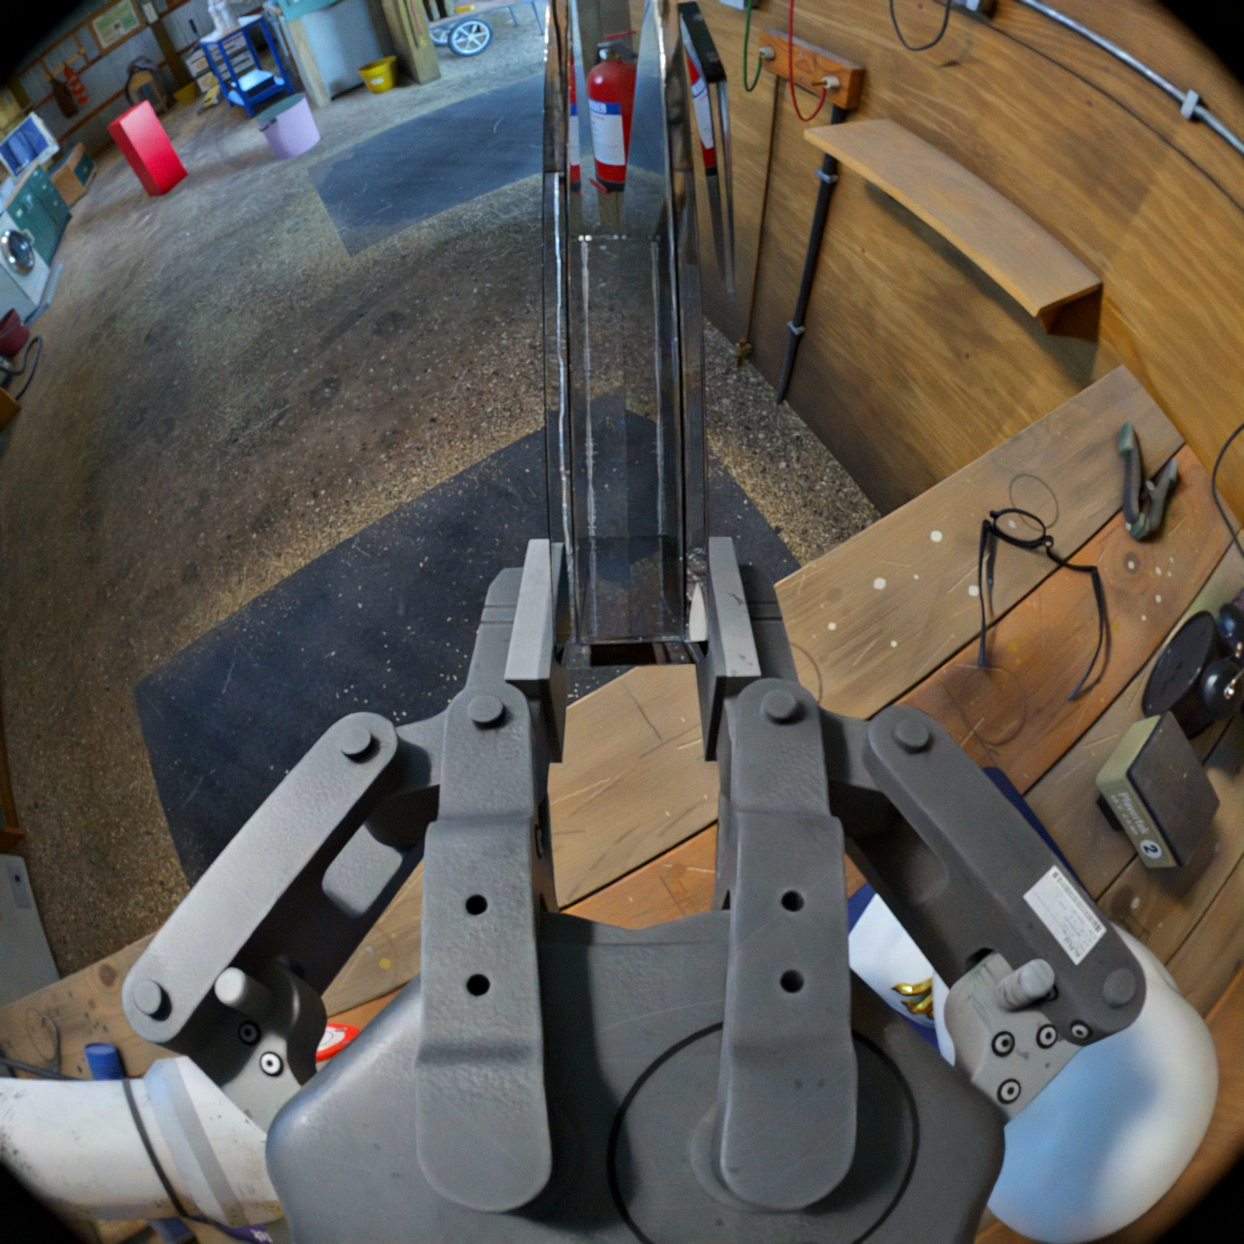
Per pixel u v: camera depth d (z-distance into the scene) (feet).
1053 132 1.604
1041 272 1.927
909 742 0.254
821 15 2.121
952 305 2.966
